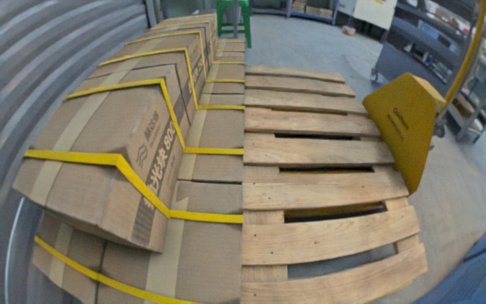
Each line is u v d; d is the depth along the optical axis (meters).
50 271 0.154
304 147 0.565
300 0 2.542
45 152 0.143
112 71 0.283
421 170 0.397
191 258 0.226
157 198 0.226
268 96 0.744
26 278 0.132
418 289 0.298
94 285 0.171
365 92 1.093
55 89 0.336
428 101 0.356
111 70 0.287
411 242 0.341
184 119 0.352
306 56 1.435
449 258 0.316
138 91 0.223
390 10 1.819
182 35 0.398
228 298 0.190
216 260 0.226
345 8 2.282
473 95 1.300
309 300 0.285
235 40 0.805
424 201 0.537
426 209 0.509
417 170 0.416
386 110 0.589
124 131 0.171
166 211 0.253
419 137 0.411
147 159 0.204
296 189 0.470
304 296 0.293
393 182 0.466
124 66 0.289
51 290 0.203
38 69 0.249
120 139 0.164
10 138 0.184
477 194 0.458
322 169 0.679
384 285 0.270
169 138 0.277
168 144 0.273
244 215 0.445
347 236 0.375
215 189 0.301
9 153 0.180
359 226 0.388
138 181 0.179
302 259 0.350
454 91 0.333
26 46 0.177
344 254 0.346
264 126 0.625
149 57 0.306
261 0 2.862
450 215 0.451
